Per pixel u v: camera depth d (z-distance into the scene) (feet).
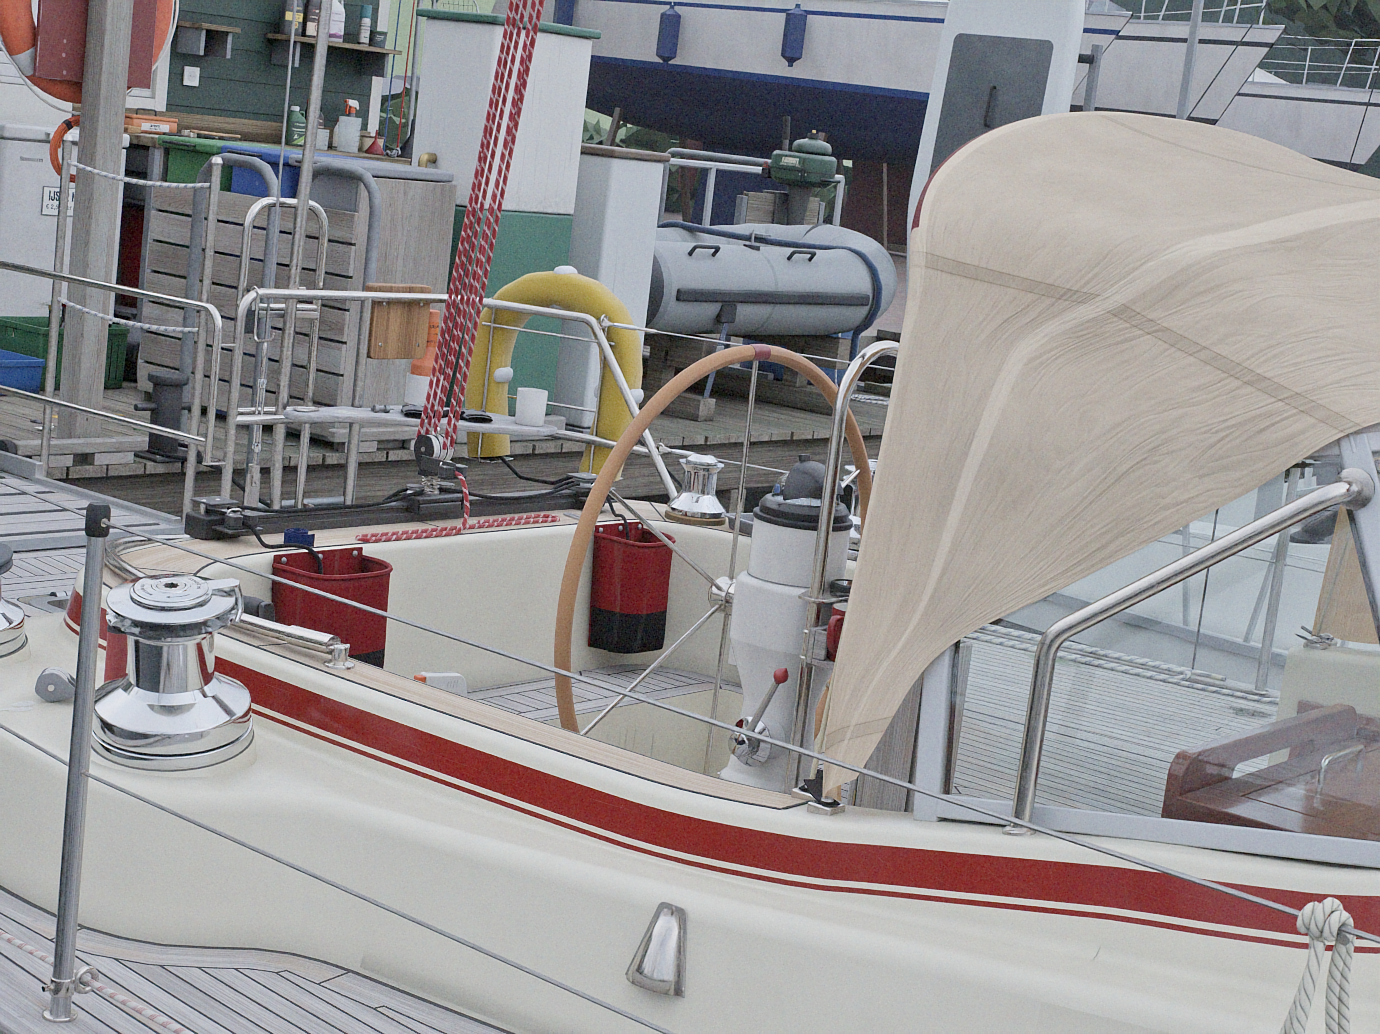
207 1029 9.392
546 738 10.472
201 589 10.526
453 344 15.408
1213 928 8.502
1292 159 11.477
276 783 10.509
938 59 36.568
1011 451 9.271
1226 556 8.605
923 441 9.484
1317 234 9.301
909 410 9.553
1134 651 23.686
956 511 9.367
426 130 26.319
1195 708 17.296
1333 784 9.458
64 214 20.604
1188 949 8.532
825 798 9.584
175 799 10.231
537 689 15.556
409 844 10.130
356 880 10.248
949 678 9.364
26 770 10.648
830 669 13.708
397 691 10.986
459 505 15.615
